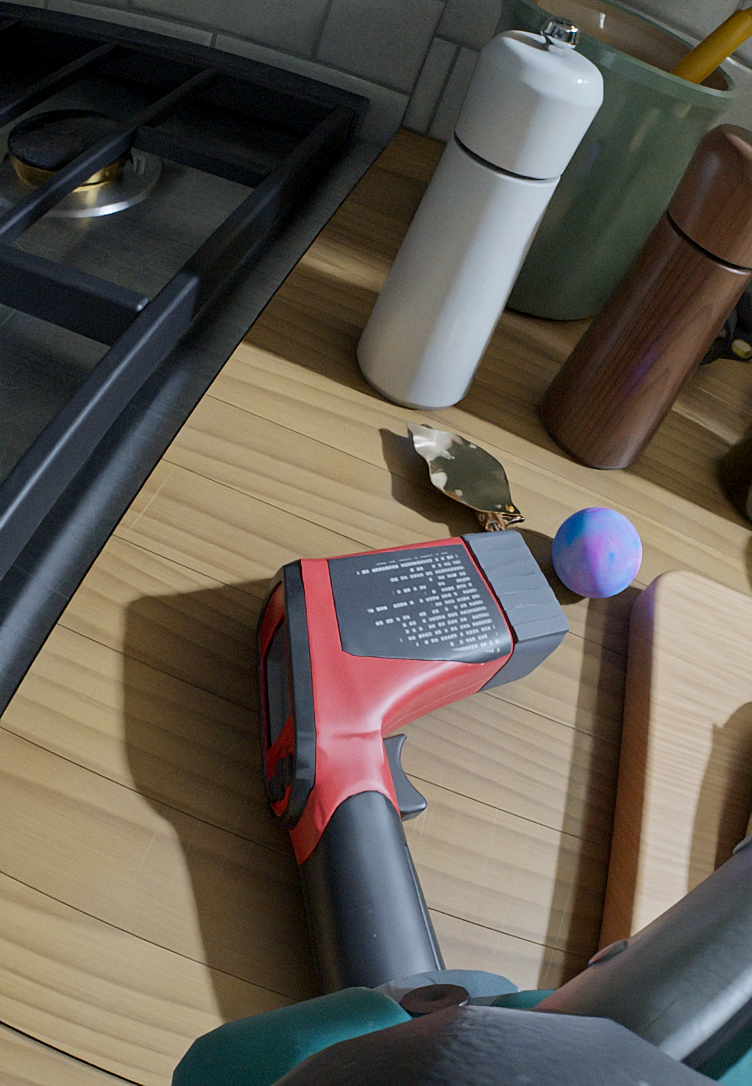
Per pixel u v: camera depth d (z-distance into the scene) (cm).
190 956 22.1
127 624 27.7
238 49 53.4
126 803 24.2
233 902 23.4
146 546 29.7
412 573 26.8
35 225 40.8
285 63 53.5
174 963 21.8
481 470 34.9
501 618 26.8
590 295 44.1
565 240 40.5
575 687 31.4
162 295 33.9
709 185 28.4
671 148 36.3
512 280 33.3
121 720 25.7
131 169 46.1
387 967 20.2
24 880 21.9
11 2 52.8
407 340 35.1
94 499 32.0
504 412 39.5
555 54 26.3
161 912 22.6
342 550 32.1
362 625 25.0
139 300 33.4
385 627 25.2
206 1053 6.8
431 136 55.3
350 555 26.6
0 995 19.7
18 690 25.2
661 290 32.0
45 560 29.8
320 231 47.1
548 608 27.9
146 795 24.5
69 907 21.8
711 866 25.9
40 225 40.9
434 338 34.6
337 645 24.4
